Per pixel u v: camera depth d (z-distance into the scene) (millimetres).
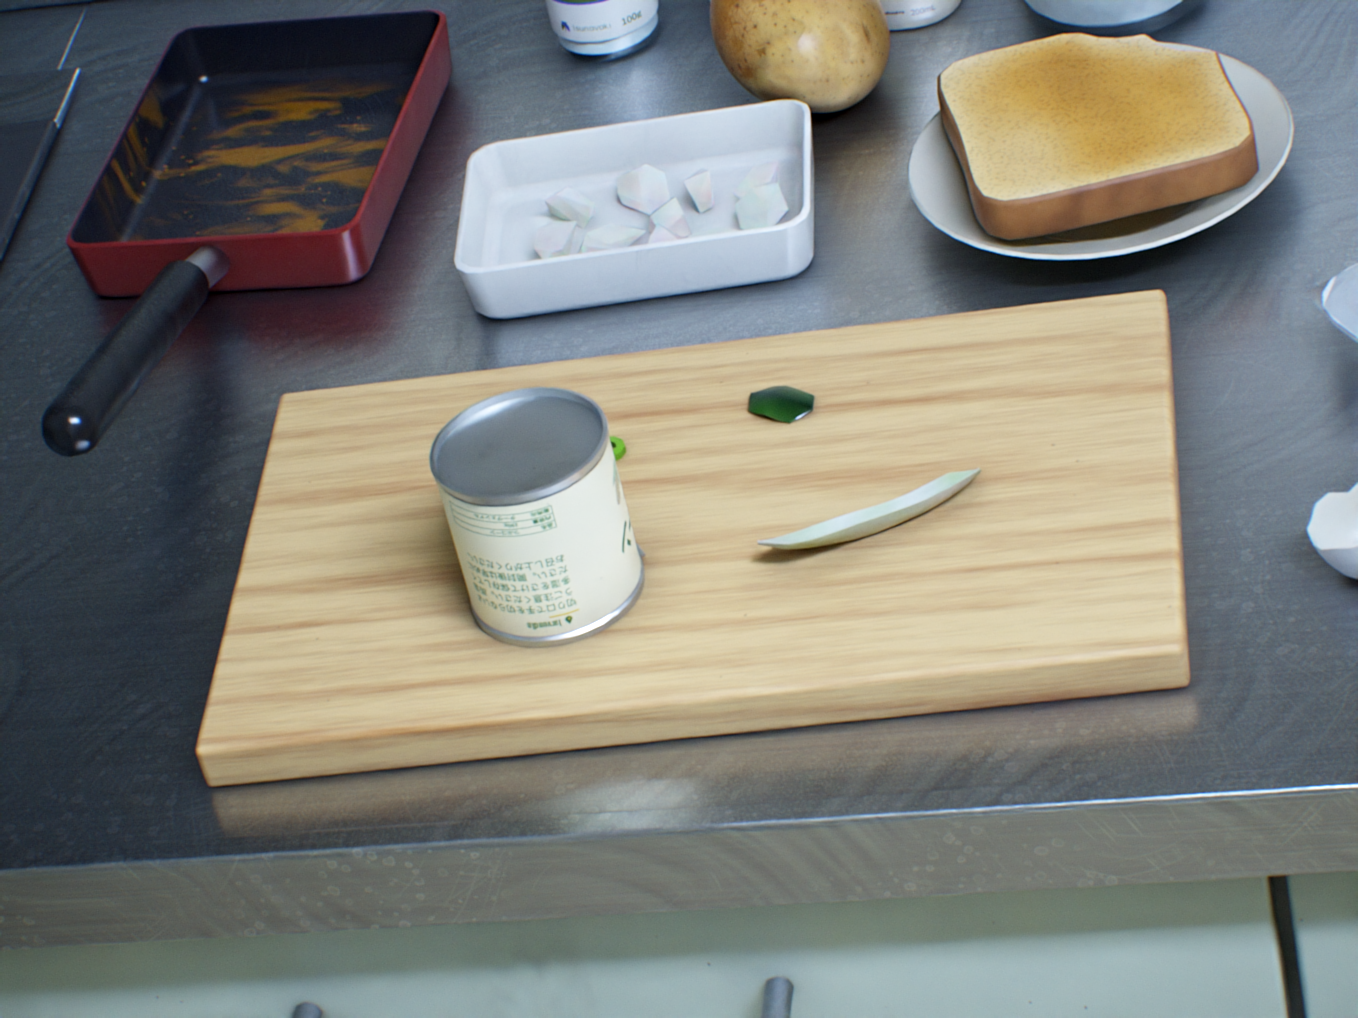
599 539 1436
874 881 1391
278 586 1513
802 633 1430
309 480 1564
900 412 1525
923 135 1675
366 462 1567
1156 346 1528
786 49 1704
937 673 1400
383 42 1833
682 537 1489
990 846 1375
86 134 1855
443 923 1429
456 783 1432
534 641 1451
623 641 1446
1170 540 1432
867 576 1449
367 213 1701
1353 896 1394
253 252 1700
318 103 1829
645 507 1508
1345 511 1436
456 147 1783
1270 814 1351
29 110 1872
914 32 1786
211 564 1567
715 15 1740
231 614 1505
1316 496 1468
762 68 1712
